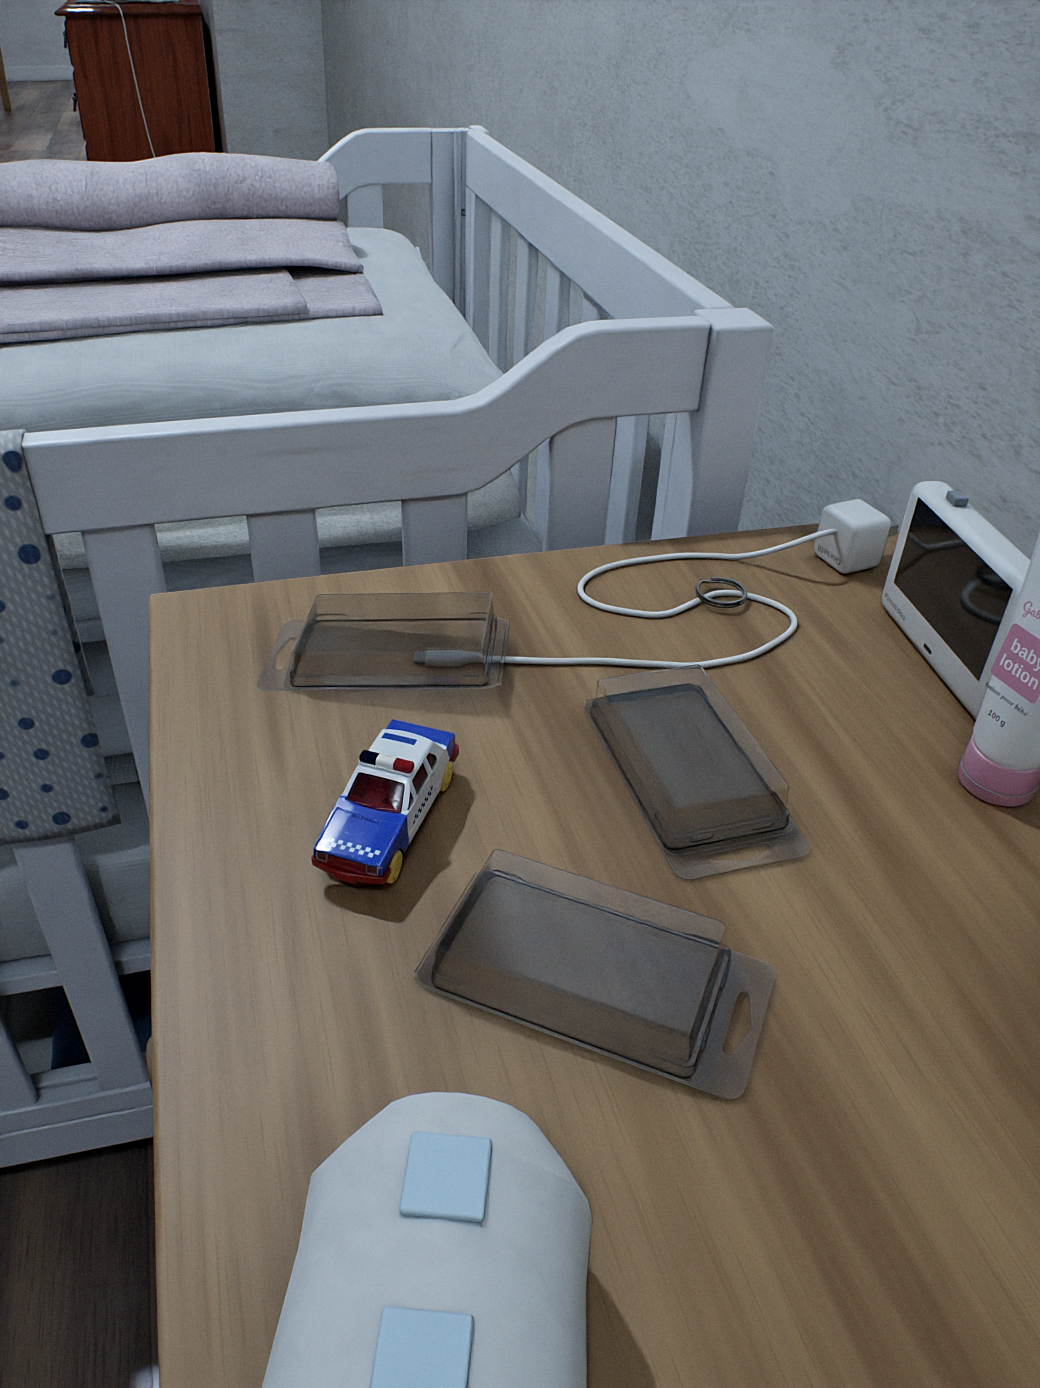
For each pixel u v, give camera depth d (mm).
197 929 405
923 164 639
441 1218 253
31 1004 1226
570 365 636
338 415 622
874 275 704
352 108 2761
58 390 720
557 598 608
